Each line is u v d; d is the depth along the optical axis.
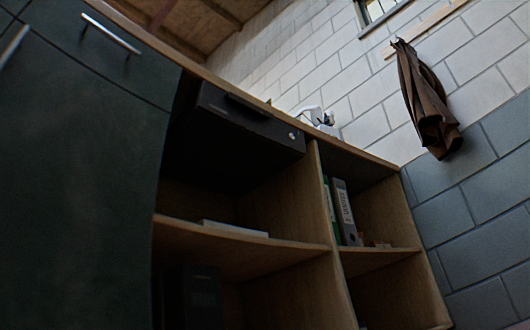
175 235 0.473
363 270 1.195
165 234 0.460
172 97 0.598
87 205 0.287
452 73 1.659
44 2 0.338
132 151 0.430
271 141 0.854
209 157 0.806
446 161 1.410
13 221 0.149
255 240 0.599
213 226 0.597
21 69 0.256
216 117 0.715
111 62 0.472
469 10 1.827
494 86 1.484
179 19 3.503
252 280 0.866
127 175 0.393
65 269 0.190
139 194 0.395
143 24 3.245
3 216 0.136
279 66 2.683
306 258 0.798
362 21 2.463
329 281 0.738
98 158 0.352
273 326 0.723
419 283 1.124
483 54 1.615
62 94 0.330
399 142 1.601
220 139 0.769
